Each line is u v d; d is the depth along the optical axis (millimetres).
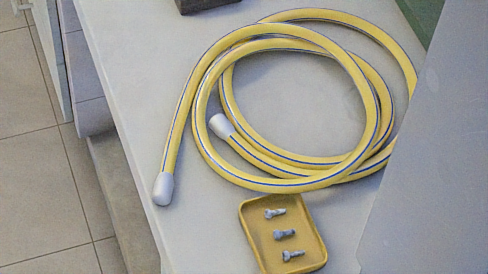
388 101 876
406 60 905
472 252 469
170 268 796
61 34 1659
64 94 1781
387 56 926
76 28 1577
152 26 947
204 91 875
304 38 910
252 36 914
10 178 1882
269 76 910
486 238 451
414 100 491
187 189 833
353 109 887
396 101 893
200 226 811
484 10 401
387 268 590
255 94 897
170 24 949
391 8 964
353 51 929
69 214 1834
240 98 894
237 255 795
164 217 816
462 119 445
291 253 785
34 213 1834
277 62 920
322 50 916
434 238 510
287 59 923
